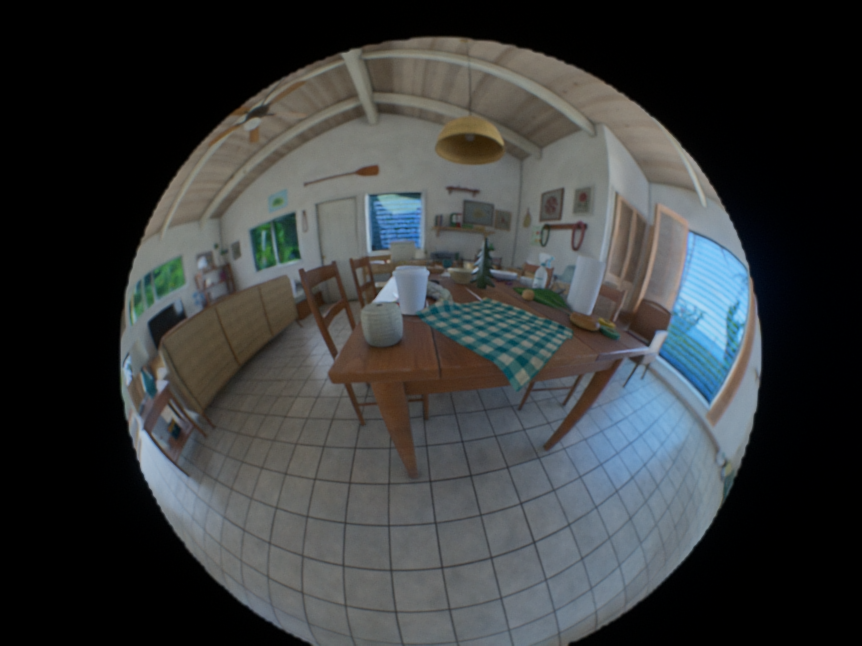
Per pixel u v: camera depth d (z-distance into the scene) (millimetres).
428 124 1430
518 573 315
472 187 2272
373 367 254
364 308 276
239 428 718
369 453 802
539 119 767
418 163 1922
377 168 1840
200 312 549
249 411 860
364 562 354
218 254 1627
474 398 1174
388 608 188
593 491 550
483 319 427
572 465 707
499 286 855
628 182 706
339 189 1957
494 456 812
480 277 723
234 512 283
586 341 359
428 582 312
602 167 741
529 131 1094
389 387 328
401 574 334
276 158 1074
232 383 1054
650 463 539
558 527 452
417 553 419
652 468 503
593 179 947
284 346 1681
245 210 1499
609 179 761
